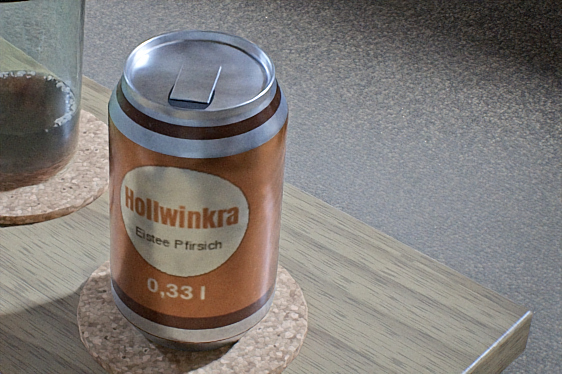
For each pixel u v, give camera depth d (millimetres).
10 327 588
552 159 1433
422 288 608
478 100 1517
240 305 552
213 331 554
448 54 1590
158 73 525
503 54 1590
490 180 1404
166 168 511
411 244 1325
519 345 600
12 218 639
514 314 596
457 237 1333
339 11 1664
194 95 512
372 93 1527
